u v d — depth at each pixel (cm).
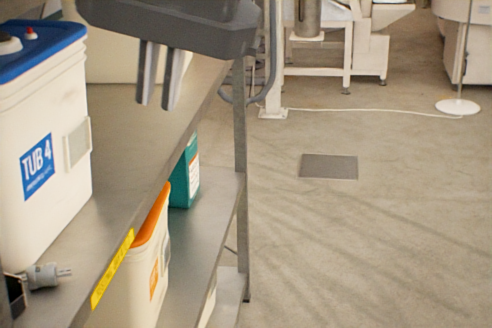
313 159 341.4
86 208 100.2
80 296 80.4
